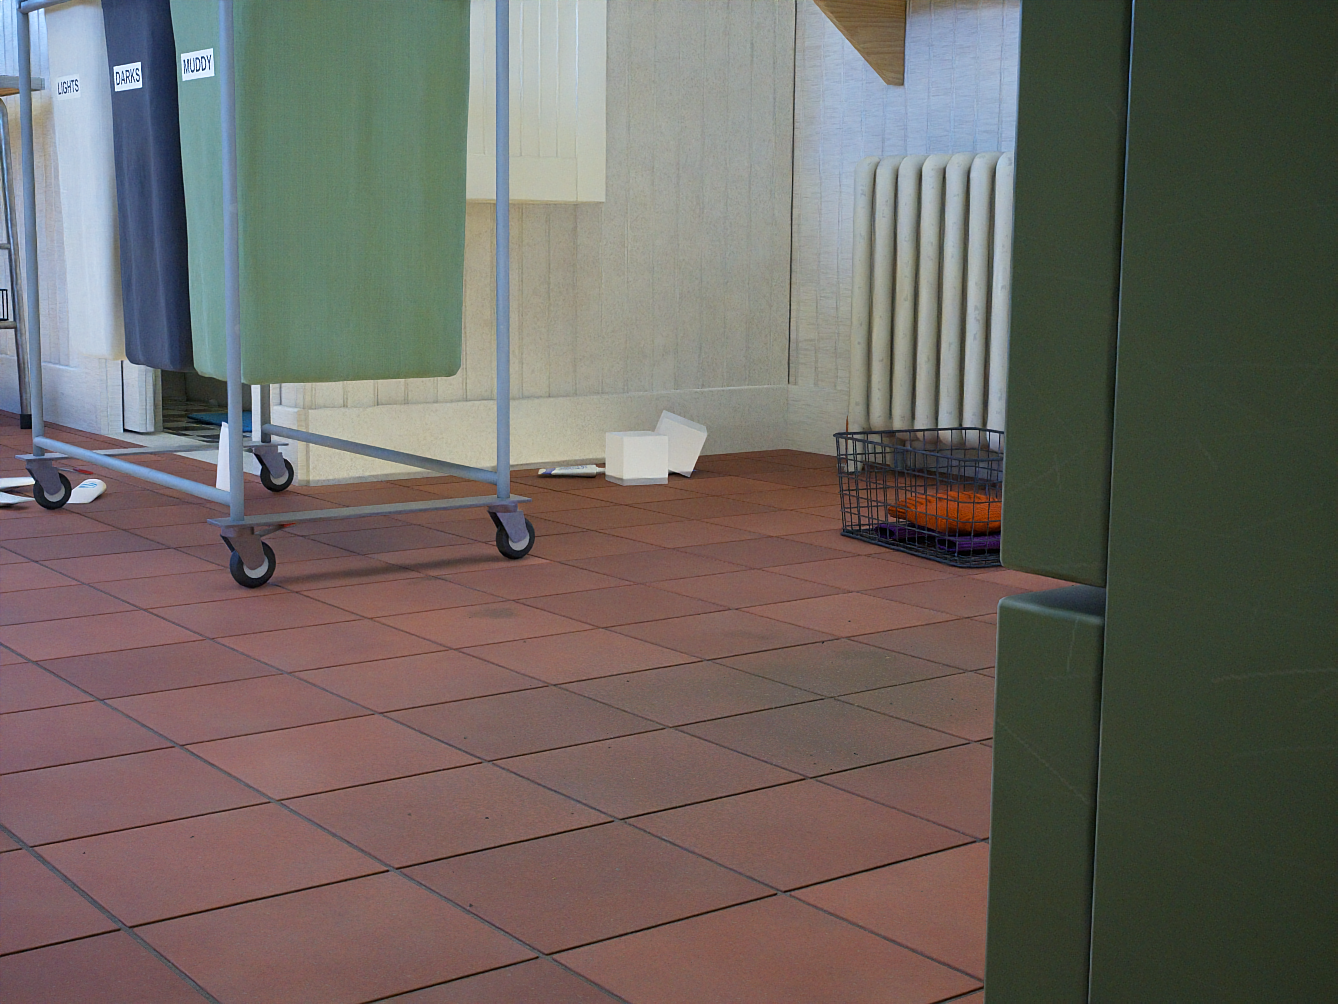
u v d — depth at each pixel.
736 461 3.849
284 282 2.463
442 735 1.735
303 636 2.150
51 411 4.467
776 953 1.217
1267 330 0.213
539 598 2.387
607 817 1.496
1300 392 0.210
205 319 2.528
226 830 1.454
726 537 2.883
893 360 3.611
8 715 1.789
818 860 1.399
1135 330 0.228
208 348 2.524
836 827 1.477
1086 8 0.233
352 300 2.527
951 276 3.403
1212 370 0.219
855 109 3.854
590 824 1.479
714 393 3.949
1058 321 0.240
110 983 1.157
